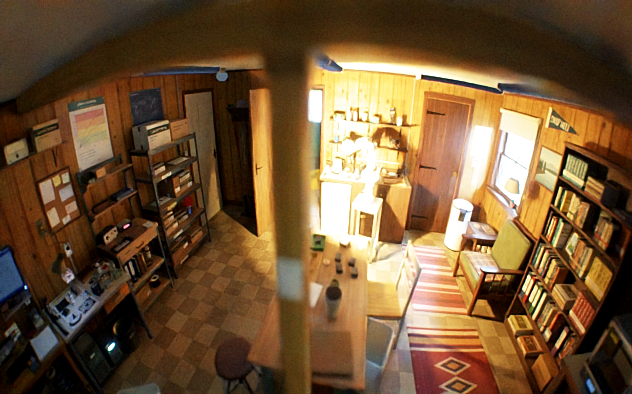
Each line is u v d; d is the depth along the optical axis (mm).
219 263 3251
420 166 3799
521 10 375
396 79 3426
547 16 343
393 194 3508
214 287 2849
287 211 750
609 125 1189
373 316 2059
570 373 1011
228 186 4700
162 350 1998
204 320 2405
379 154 3877
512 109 2878
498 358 1993
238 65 2903
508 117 2945
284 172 706
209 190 4195
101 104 1896
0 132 827
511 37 431
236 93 4002
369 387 1736
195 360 1988
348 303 1792
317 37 534
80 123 1672
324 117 3844
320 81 3670
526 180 2518
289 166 696
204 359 2015
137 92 2373
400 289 2965
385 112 3630
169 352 1999
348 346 1430
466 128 3428
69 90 756
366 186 3229
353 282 1992
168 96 2920
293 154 681
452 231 3621
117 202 2057
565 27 343
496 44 448
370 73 3477
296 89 616
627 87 344
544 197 2163
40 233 1290
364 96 3614
